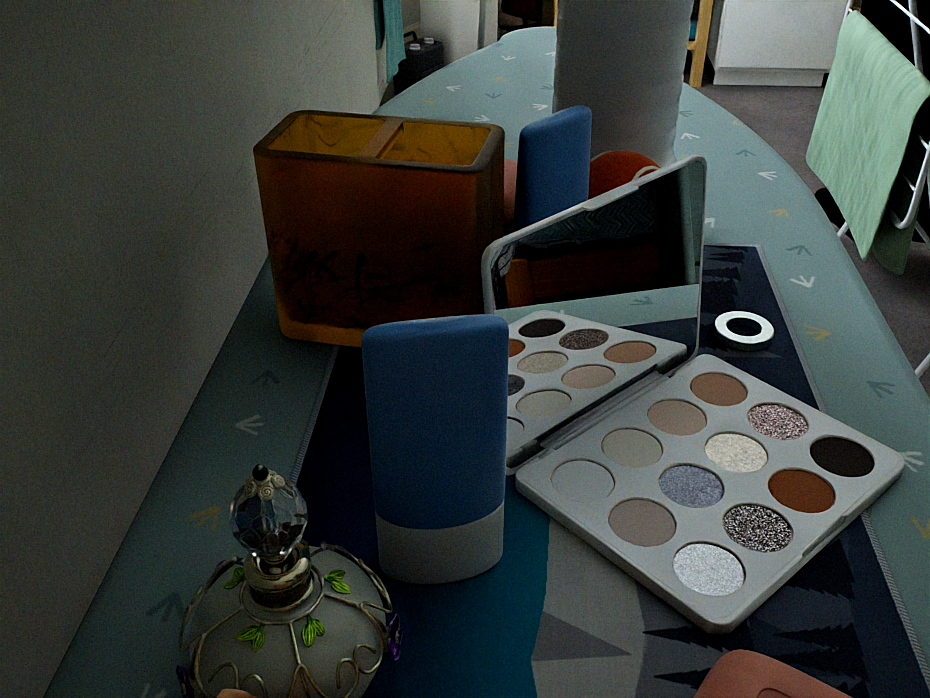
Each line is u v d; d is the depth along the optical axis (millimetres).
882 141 1545
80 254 380
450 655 314
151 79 445
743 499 366
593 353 397
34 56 339
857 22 1727
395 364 287
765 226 571
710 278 518
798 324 481
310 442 404
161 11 454
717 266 529
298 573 262
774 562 339
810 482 375
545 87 779
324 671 261
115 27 404
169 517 369
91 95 384
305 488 381
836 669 308
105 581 343
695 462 384
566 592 336
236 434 410
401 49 2687
